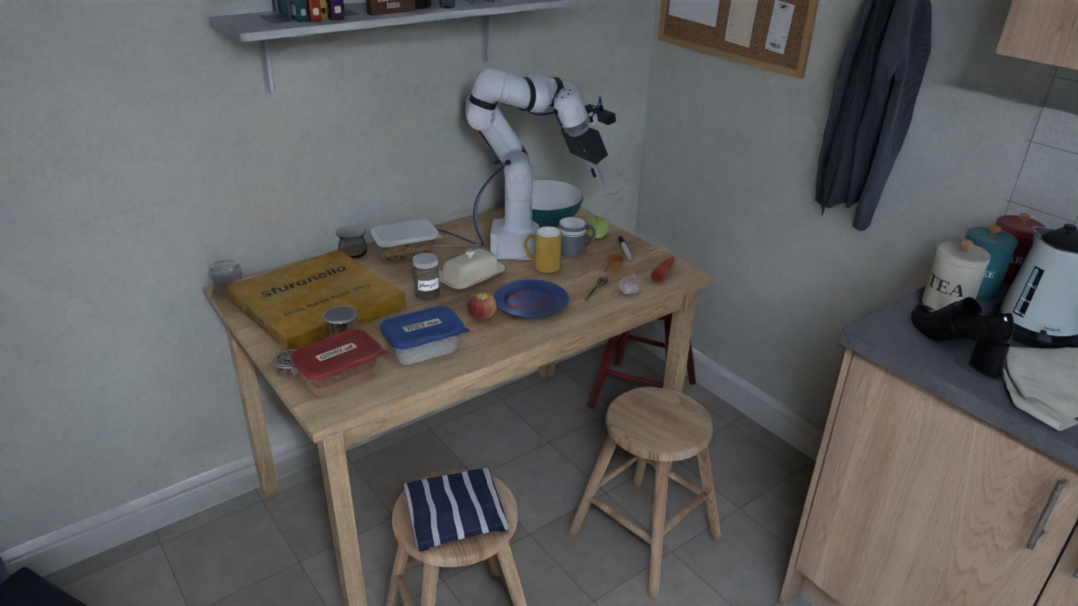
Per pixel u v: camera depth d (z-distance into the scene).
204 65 1.880
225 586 2.159
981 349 1.533
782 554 2.307
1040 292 1.598
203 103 1.915
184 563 2.224
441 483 1.862
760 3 2.316
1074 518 1.434
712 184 2.693
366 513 2.406
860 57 1.992
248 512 2.397
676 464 2.632
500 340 1.913
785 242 2.513
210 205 2.032
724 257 2.748
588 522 2.397
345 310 1.874
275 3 1.866
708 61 2.550
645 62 2.747
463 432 2.747
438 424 2.781
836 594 1.977
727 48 2.461
